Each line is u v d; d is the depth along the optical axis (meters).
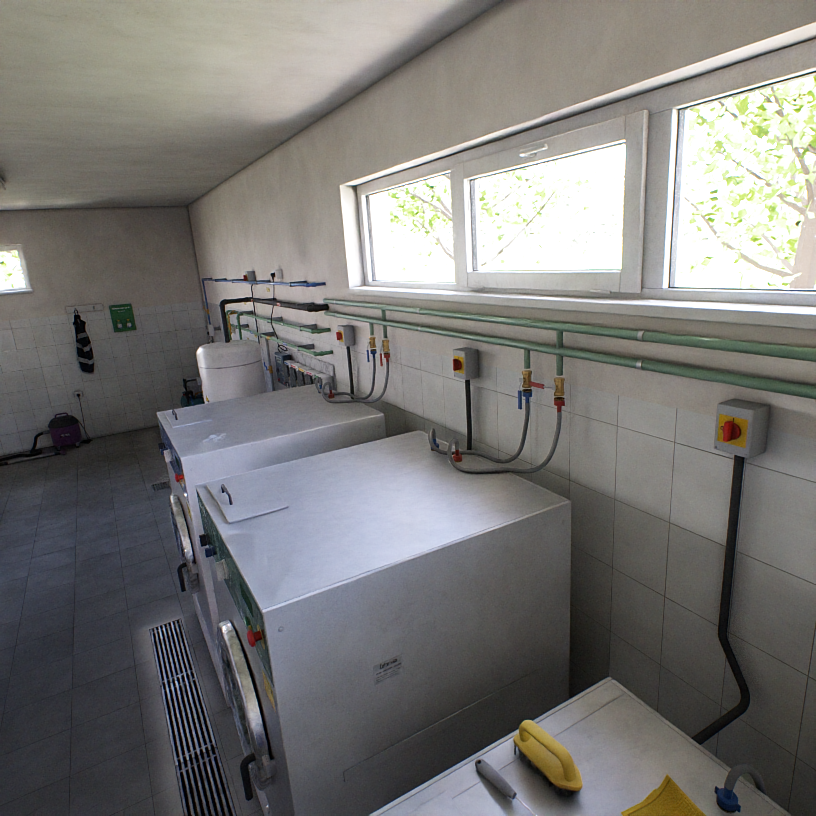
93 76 2.258
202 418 2.906
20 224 6.502
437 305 2.524
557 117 1.813
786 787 1.485
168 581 3.858
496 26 1.876
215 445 2.487
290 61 2.248
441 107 2.221
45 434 7.055
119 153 3.773
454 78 2.118
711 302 1.497
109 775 2.404
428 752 1.638
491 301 2.148
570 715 1.289
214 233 6.244
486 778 1.143
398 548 1.516
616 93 1.560
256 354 4.911
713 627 1.587
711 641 1.602
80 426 7.228
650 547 1.729
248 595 1.422
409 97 2.403
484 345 2.274
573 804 1.086
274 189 4.176
